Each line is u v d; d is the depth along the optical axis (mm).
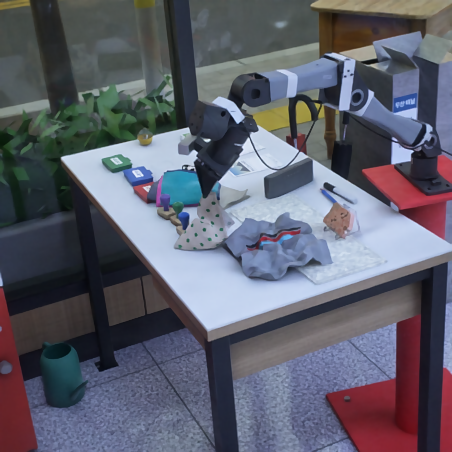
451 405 2499
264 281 1780
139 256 1961
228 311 1688
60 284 2701
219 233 1923
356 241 1896
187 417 2555
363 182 2832
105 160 2407
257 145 2459
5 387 2291
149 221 2074
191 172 2225
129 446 2463
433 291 1888
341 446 2396
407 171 2118
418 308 1948
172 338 2929
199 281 1800
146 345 2904
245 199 2144
